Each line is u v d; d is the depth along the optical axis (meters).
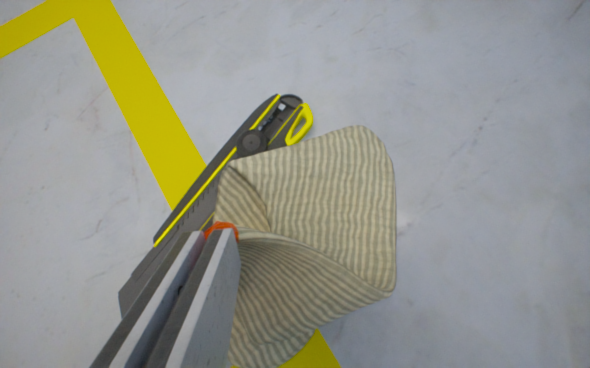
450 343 0.153
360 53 0.206
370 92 0.197
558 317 0.151
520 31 0.198
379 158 0.173
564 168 0.171
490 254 0.163
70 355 0.171
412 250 0.167
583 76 0.185
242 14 0.226
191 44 0.223
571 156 0.172
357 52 0.206
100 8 0.242
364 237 0.167
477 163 0.177
